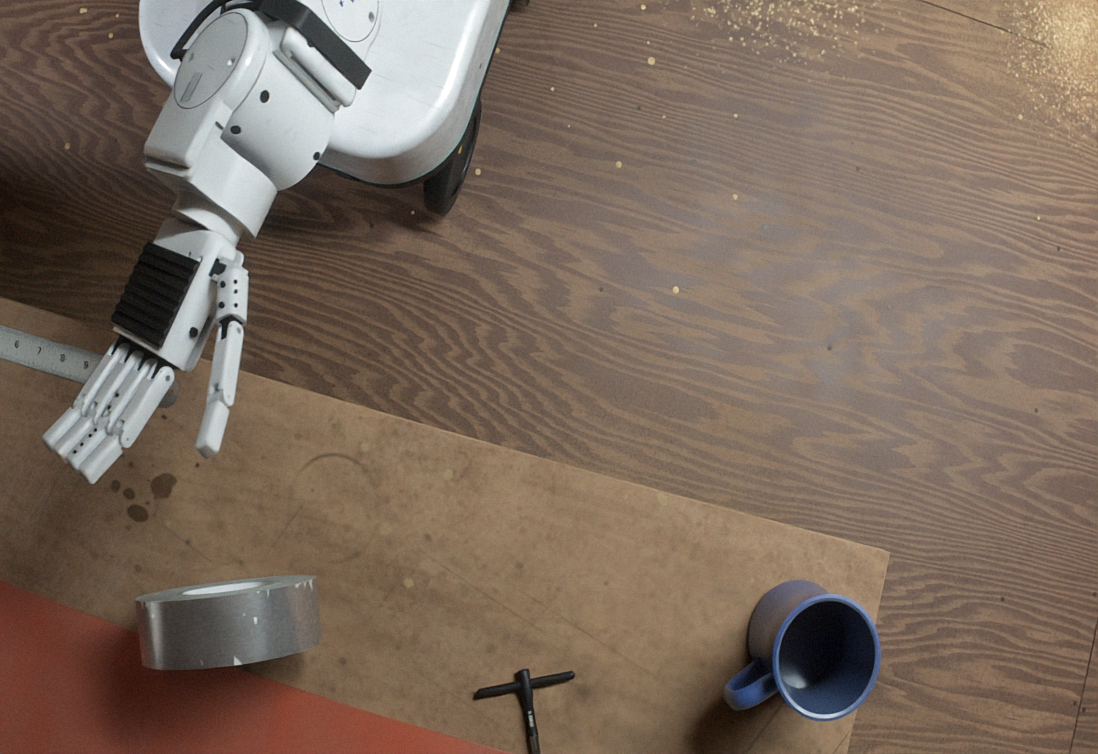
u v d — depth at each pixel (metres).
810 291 1.787
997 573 1.749
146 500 0.880
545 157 1.803
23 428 0.884
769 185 1.801
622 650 0.872
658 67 1.817
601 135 1.807
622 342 1.778
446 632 0.873
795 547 0.880
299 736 0.863
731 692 0.795
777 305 1.785
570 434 1.765
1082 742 1.724
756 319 1.782
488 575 0.877
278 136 0.709
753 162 1.805
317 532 0.879
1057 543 1.753
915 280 1.790
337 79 0.722
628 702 0.869
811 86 1.817
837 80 1.818
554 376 1.773
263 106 0.690
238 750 0.861
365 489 0.882
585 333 1.779
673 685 0.870
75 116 1.806
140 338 0.684
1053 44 1.829
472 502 0.882
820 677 0.864
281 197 1.795
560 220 1.794
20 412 0.885
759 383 1.774
